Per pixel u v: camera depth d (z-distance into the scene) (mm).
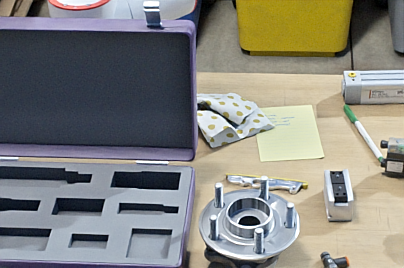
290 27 3290
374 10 3618
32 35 1453
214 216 1305
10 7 3394
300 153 1574
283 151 1580
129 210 1434
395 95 1661
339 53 3396
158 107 1491
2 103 1514
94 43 1449
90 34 1443
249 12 3263
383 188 1499
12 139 1544
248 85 1735
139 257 1349
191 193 1442
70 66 1472
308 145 1590
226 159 1570
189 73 1458
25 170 1507
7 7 3394
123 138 1524
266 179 1362
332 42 3316
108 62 1462
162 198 1431
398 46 3317
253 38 3334
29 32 1451
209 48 3454
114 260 1332
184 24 1411
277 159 1564
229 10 3660
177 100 1482
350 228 1431
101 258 1336
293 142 1598
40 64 1475
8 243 1391
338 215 1437
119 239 1365
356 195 1489
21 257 1344
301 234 1425
